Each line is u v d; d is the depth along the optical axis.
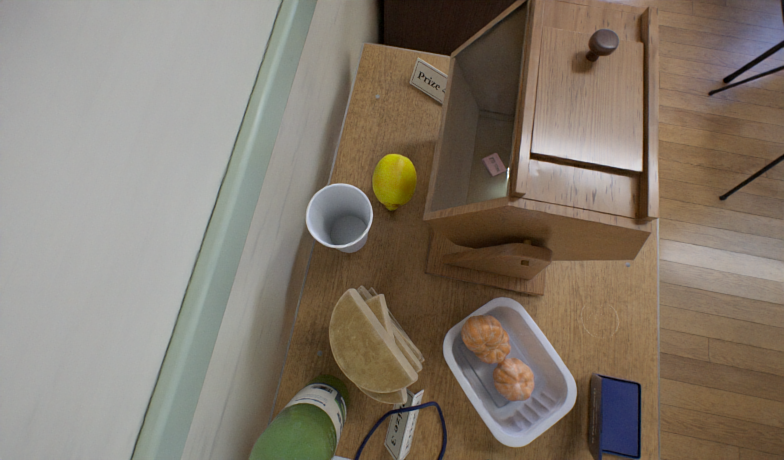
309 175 0.597
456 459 0.509
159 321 0.264
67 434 0.200
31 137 0.152
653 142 0.311
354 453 0.509
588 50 0.339
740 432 1.149
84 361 0.202
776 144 1.413
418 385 0.533
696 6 1.582
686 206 1.343
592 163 0.310
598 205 0.307
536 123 0.319
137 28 0.195
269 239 0.464
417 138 0.637
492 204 0.323
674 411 1.163
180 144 0.250
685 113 1.444
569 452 0.513
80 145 0.175
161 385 0.270
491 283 0.557
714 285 1.268
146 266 0.239
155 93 0.218
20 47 0.141
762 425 1.155
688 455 1.131
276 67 0.346
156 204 0.237
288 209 0.520
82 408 0.207
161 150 0.232
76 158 0.174
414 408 0.472
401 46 1.039
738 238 1.313
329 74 0.603
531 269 0.455
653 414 0.526
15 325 0.160
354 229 0.584
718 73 1.494
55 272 0.174
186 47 0.237
